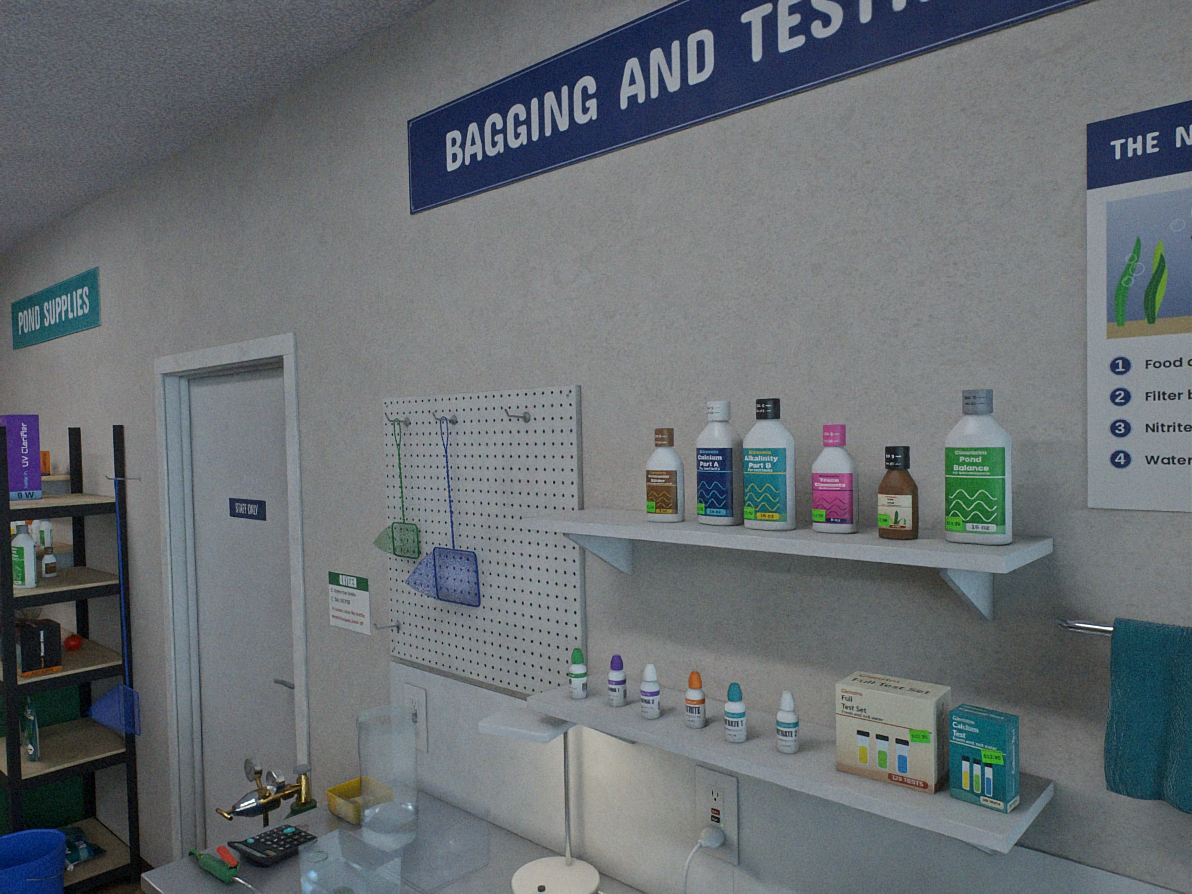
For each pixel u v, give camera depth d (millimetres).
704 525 1302
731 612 1434
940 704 1084
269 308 2483
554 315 1691
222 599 2954
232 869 1648
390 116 2040
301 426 2384
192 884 1643
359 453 2189
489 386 1833
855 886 1291
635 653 1582
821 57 1278
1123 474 1037
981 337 1145
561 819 1722
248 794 2045
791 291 1334
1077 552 1076
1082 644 1076
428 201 1942
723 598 1444
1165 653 951
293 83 2334
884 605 1251
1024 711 1126
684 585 1498
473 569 1840
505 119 1756
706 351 1448
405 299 2027
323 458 2310
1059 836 1103
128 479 3182
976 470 1032
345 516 2246
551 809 1741
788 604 1359
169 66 2210
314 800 2170
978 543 1035
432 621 1974
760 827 1402
